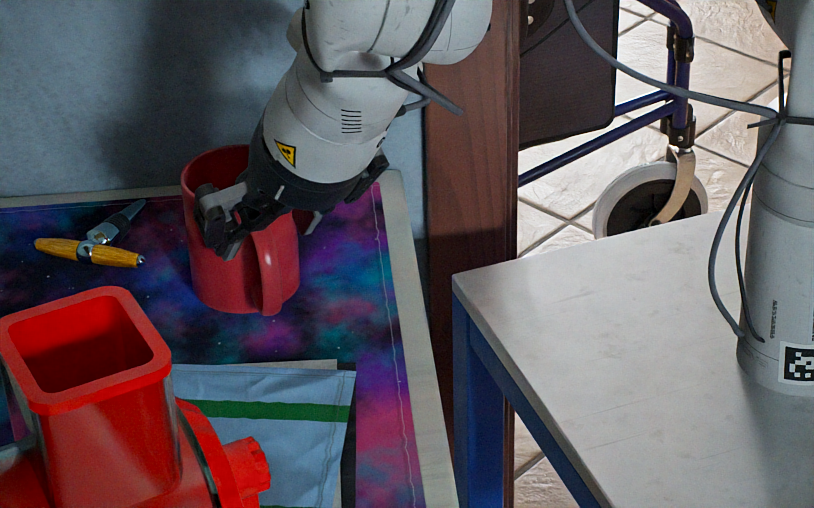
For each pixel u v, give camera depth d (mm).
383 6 975
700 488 1194
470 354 1409
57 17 1390
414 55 995
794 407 1260
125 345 890
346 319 1326
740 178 3067
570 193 3039
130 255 1361
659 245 1426
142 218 1441
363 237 1412
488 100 1454
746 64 3391
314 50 1013
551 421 1258
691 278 1388
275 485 1175
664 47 3451
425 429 1224
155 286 1365
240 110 1453
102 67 1419
